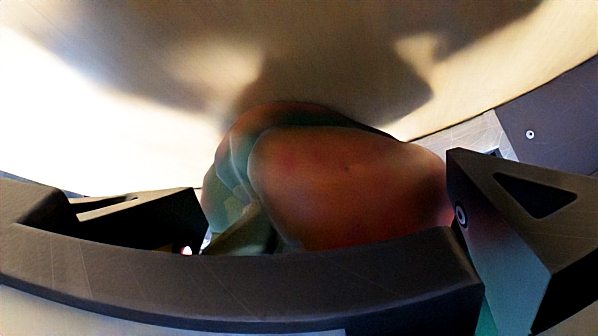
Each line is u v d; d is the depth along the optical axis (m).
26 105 0.064
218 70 0.070
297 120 0.075
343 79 0.087
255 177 0.053
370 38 0.074
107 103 0.072
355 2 0.062
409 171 0.064
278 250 0.053
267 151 0.055
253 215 0.061
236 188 0.070
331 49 0.074
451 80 0.112
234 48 0.065
